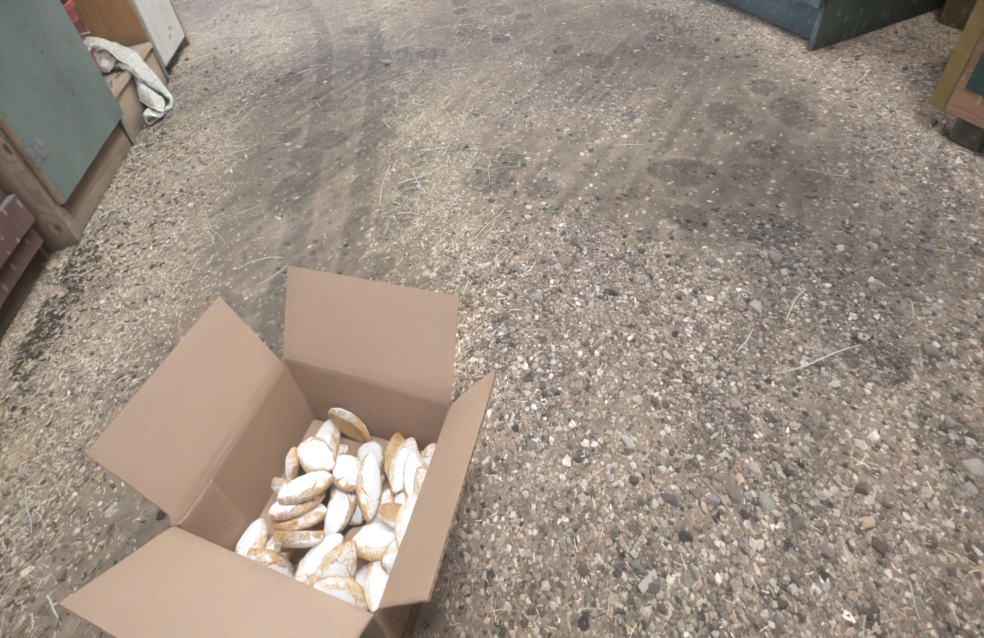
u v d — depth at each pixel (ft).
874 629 1.716
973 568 1.801
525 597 1.932
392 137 4.739
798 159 3.633
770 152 3.740
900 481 2.035
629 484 2.177
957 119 3.463
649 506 2.102
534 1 7.003
